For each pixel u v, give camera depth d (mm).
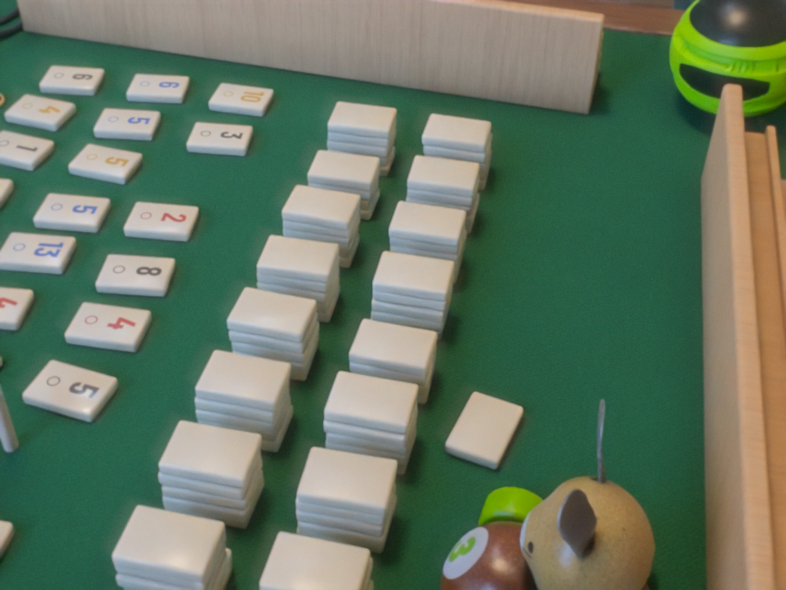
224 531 456
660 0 2544
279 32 781
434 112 761
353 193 657
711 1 718
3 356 574
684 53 726
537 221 669
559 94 756
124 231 649
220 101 754
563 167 713
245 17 780
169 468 477
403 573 478
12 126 739
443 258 612
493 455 519
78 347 580
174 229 646
